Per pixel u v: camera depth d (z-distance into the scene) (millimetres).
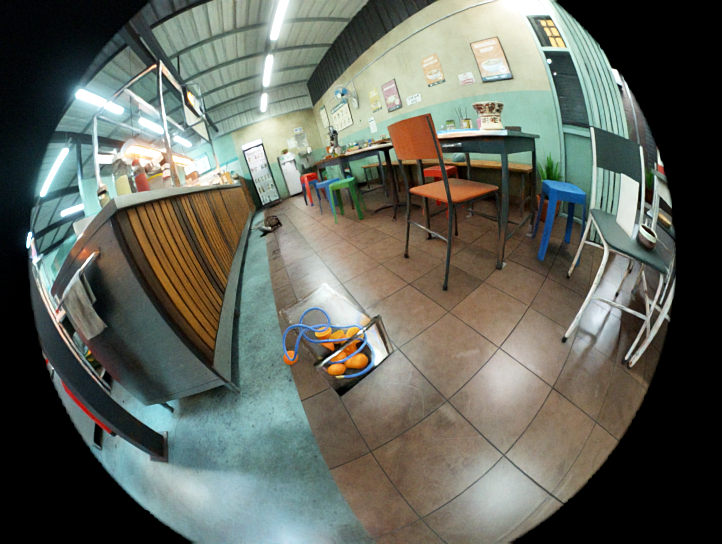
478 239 1274
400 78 2056
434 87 1733
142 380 385
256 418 565
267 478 336
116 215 260
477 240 1267
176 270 553
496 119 627
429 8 878
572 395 253
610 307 352
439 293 956
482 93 1285
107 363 274
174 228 620
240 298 1403
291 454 431
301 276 1466
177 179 788
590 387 211
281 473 361
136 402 503
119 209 265
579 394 232
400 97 2289
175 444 365
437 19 958
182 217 730
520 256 972
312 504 258
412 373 638
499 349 581
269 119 4728
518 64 725
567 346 414
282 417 569
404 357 709
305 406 606
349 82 3025
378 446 430
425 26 1136
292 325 753
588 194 798
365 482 324
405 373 647
